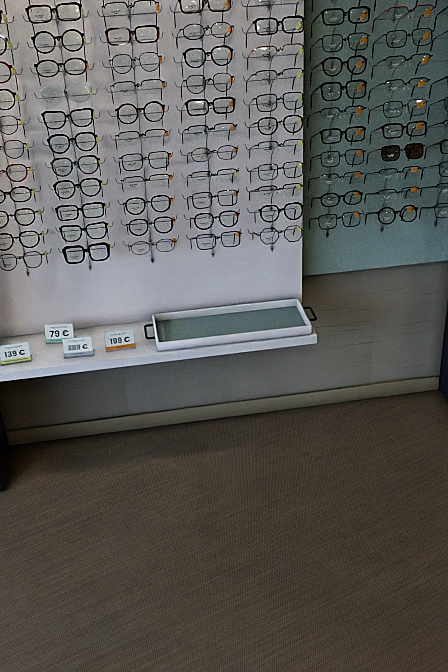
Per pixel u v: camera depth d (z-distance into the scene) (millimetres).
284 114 2373
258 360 2894
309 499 2583
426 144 2550
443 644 2093
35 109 2252
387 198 2467
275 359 2904
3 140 2272
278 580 2300
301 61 2307
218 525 2499
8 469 2772
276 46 2275
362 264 2721
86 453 2830
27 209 2254
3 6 2113
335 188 2572
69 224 2430
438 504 2539
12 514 2579
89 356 2456
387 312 2884
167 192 2431
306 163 2516
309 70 2332
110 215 2437
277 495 2605
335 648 2096
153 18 2187
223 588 2283
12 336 2581
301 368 2941
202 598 2255
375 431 2871
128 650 2116
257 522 2503
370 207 2624
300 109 2374
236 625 2171
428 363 3023
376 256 2715
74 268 2501
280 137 2405
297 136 2412
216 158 2404
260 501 2584
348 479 2658
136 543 2447
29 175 2339
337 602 2224
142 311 2611
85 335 2568
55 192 2237
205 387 2914
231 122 2359
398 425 2896
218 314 2635
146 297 2589
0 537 2492
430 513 2507
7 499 2641
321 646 2103
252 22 2115
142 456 2804
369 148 2525
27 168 2328
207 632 2155
